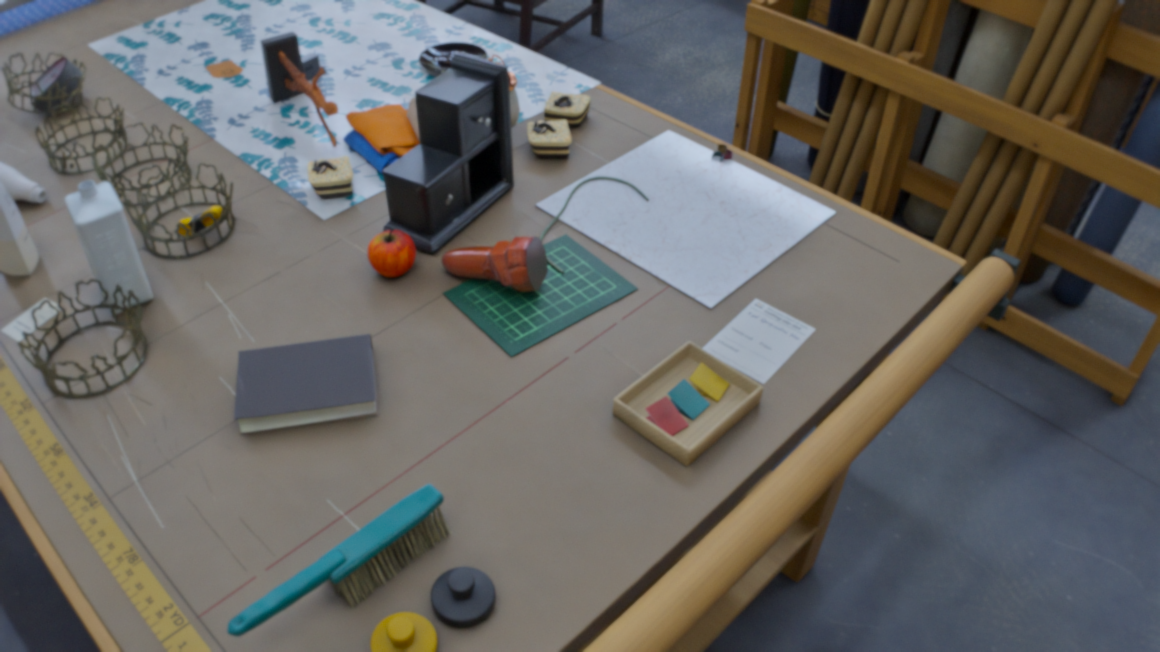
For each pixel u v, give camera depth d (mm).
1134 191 2139
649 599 942
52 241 1498
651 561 1058
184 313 1364
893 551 2118
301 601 1008
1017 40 2455
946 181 2771
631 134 1756
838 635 1956
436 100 1427
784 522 1028
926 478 2280
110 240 1281
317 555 1055
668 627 920
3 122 1809
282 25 2126
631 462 1167
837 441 1098
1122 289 2496
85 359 1287
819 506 1867
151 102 1856
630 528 1092
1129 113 2452
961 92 2359
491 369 1286
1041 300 2804
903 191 3056
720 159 1678
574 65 3908
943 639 1942
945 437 2382
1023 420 2426
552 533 1085
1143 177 2105
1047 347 2538
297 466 1152
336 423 1207
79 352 1298
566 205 1568
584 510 1111
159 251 1477
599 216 1551
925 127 2851
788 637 1954
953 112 2405
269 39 1776
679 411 1220
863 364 1302
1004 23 2427
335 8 2196
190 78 1930
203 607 997
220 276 1430
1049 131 2231
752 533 1001
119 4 2259
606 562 1056
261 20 2151
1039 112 2500
